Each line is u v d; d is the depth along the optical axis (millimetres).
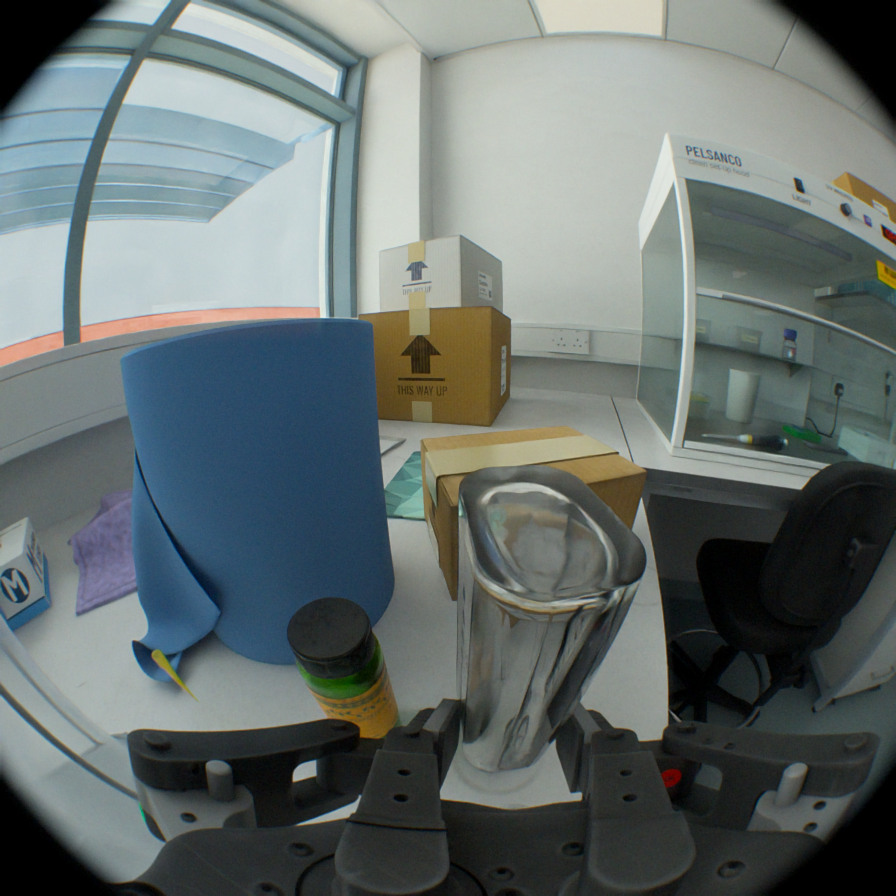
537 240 1041
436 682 159
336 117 953
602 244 942
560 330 1060
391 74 848
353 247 1231
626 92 609
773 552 352
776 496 351
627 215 858
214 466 116
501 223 1074
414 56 765
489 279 799
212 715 109
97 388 279
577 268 1015
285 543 140
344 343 148
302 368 130
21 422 157
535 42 619
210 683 131
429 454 271
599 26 405
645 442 581
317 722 58
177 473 113
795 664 267
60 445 248
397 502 374
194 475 114
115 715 73
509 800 85
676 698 622
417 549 292
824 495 257
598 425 705
